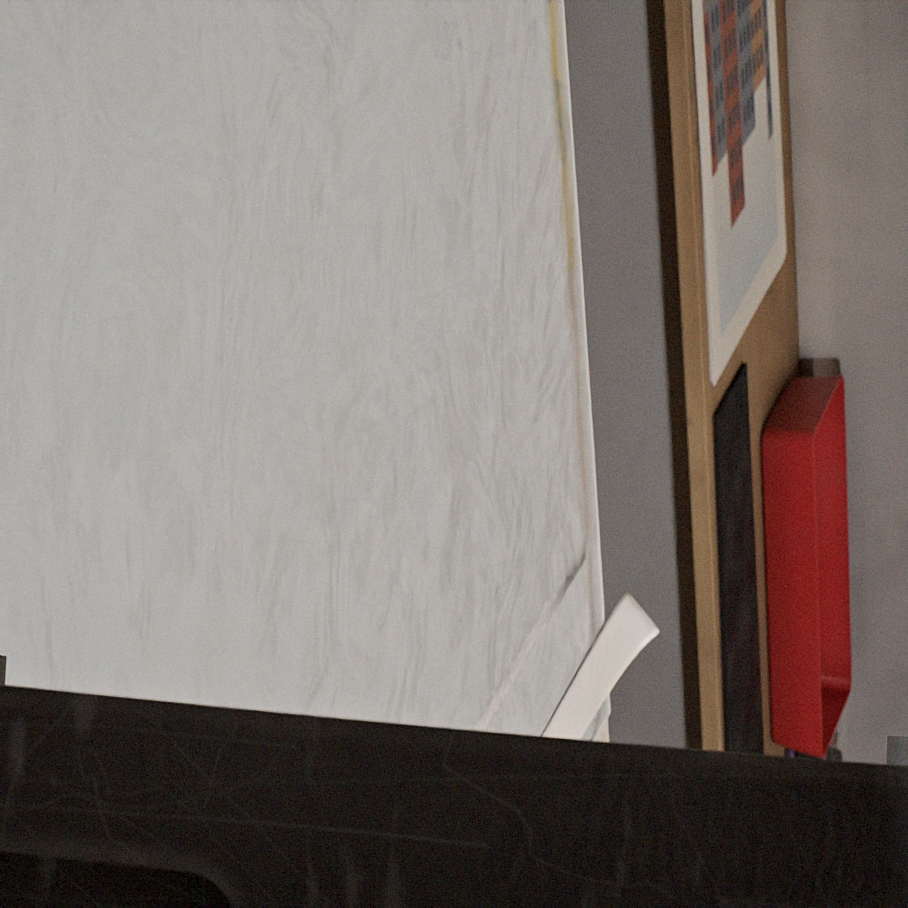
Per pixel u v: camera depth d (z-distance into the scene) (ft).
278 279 1.705
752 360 8.162
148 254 1.539
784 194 8.415
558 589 2.254
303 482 1.759
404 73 1.877
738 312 7.952
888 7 8.165
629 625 2.406
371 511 1.869
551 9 2.153
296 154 1.718
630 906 0.432
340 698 1.837
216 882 0.432
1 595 1.406
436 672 2.003
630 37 8.578
